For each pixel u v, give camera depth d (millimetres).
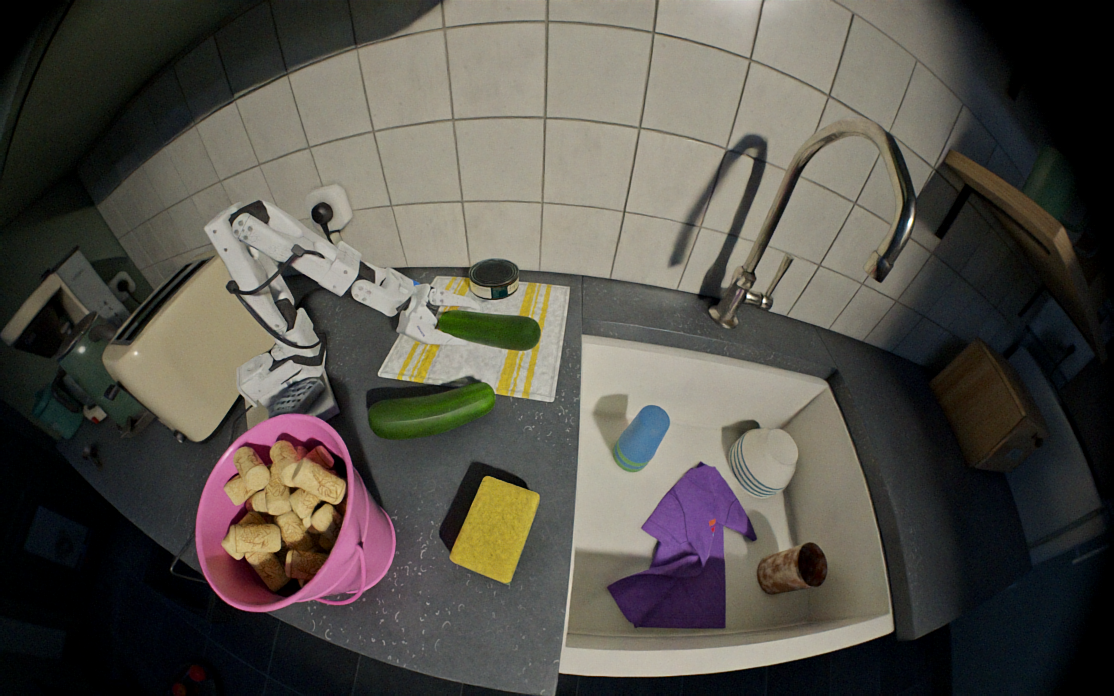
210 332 320
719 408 568
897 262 304
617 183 387
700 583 451
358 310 505
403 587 273
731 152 300
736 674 809
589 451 599
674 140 312
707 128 284
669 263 481
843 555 348
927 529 242
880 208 255
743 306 507
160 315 244
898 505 274
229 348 358
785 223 355
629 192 395
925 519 251
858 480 349
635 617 420
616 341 496
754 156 292
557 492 325
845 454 387
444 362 423
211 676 727
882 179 219
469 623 256
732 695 766
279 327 280
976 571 171
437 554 292
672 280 507
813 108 199
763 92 215
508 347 404
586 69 259
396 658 235
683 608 431
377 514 252
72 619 599
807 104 199
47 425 301
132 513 289
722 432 613
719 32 172
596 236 470
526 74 275
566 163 376
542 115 321
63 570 631
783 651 236
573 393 395
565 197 422
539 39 233
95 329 242
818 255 373
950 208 170
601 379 561
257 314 257
